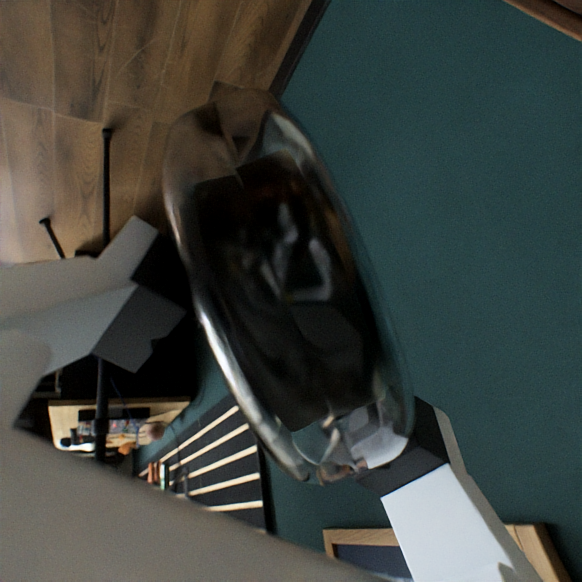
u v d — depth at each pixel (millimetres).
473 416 591
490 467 558
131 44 1203
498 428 554
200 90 1378
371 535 733
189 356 2180
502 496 537
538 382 510
